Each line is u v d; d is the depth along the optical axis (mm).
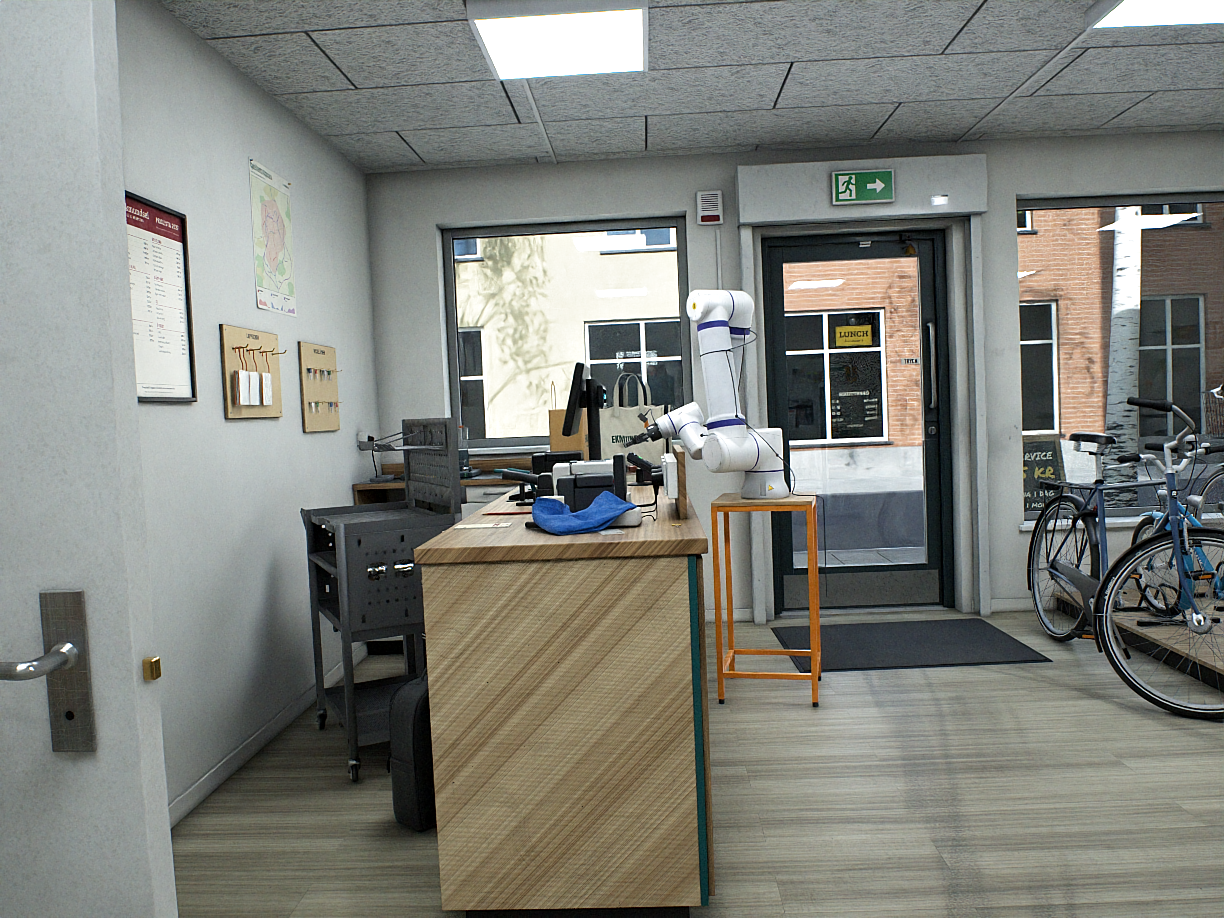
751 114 4428
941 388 5238
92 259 816
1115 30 3527
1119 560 3658
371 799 2983
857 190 4856
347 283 4789
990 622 4923
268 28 3199
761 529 5083
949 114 4543
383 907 2311
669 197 5119
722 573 5218
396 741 2746
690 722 2078
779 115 4461
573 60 3467
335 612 3551
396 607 3140
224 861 2587
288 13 3089
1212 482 4805
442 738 2105
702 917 2204
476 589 2083
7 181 816
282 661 3752
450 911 2280
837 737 3352
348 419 4719
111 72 834
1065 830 2544
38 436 827
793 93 4147
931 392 5276
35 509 831
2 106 813
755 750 3265
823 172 4894
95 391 823
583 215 5148
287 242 3987
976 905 2192
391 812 2877
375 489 5059
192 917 2290
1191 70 4003
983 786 2865
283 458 3856
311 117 4172
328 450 4405
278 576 3751
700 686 2072
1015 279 5060
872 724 3468
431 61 3582
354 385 4839
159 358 2885
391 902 2334
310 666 4053
